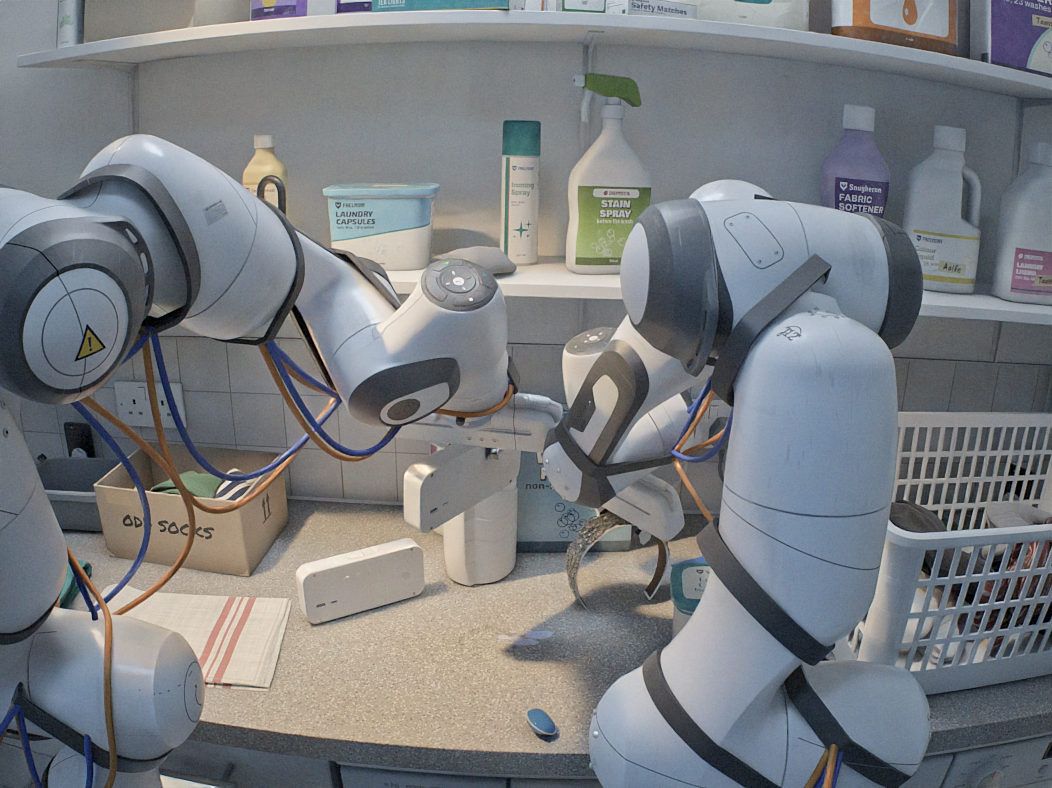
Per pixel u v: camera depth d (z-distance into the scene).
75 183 0.441
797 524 0.445
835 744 0.466
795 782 0.479
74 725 0.496
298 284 0.584
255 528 1.195
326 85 1.217
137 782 0.544
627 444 0.856
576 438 0.817
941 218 1.122
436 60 1.205
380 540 1.308
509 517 1.186
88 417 0.495
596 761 0.513
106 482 1.182
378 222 1.120
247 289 0.534
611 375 0.731
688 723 0.479
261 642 1.006
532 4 1.073
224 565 1.168
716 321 0.479
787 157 1.242
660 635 1.075
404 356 0.727
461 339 0.738
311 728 0.865
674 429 0.878
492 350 0.772
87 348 0.381
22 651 0.498
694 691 0.485
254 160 1.145
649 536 1.099
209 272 0.502
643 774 0.486
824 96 1.207
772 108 1.217
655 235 0.502
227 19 1.074
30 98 1.211
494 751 0.852
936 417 1.186
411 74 1.212
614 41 1.138
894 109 1.208
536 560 1.267
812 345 0.440
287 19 0.963
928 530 1.022
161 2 0.978
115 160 0.449
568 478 0.851
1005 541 0.810
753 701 0.466
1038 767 0.927
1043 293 1.121
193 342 1.346
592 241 1.129
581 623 1.103
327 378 0.786
